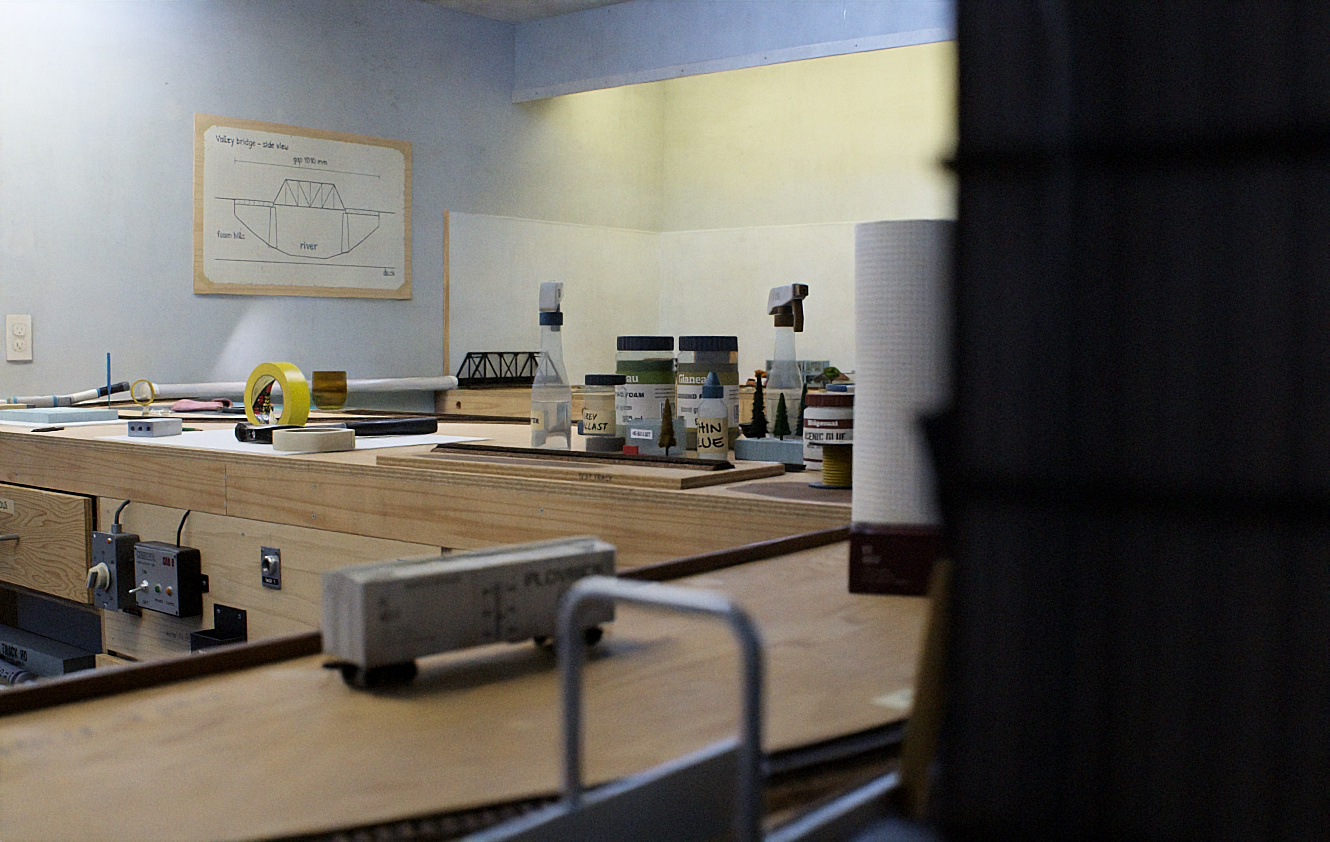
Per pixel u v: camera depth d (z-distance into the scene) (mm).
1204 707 151
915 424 210
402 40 4225
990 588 167
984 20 164
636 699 561
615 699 561
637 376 1925
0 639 2857
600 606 654
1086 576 159
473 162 4496
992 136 164
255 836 393
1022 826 164
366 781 449
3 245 3219
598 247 5010
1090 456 159
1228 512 147
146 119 3523
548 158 4783
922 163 4622
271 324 3884
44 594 2201
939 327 870
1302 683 144
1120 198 155
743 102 5060
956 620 170
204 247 3684
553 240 4816
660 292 5310
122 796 424
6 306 3234
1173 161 150
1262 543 147
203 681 578
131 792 428
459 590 594
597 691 573
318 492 1712
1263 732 147
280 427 1944
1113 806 158
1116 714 158
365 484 1654
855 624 713
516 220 4665
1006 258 164
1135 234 154
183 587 1863
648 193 5234
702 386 1715
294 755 475
